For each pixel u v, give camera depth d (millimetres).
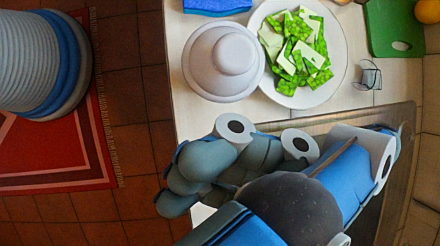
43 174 990
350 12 327
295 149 114
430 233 368
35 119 842
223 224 52
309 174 65
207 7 262
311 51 282
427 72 377
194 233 55
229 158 109
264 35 287
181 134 307
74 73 808
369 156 73
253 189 62
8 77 504
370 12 323
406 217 445
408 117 385
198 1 259
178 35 286
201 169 98
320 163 77
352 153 75
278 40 285
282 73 292
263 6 281
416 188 426
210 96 172
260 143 113
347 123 352
